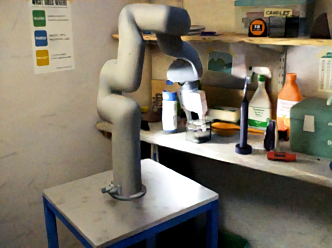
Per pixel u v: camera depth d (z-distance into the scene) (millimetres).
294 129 1406
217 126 1623
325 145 1348
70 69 1699
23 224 1624
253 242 1982
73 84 1726
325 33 1275
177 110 1782
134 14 1180
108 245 1019
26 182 1605
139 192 1259
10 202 1558
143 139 1688
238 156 1403
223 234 2055
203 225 2173
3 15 1418
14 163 1546
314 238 1763
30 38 1520
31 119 1579
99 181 1373
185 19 1235
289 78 1573
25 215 1625
